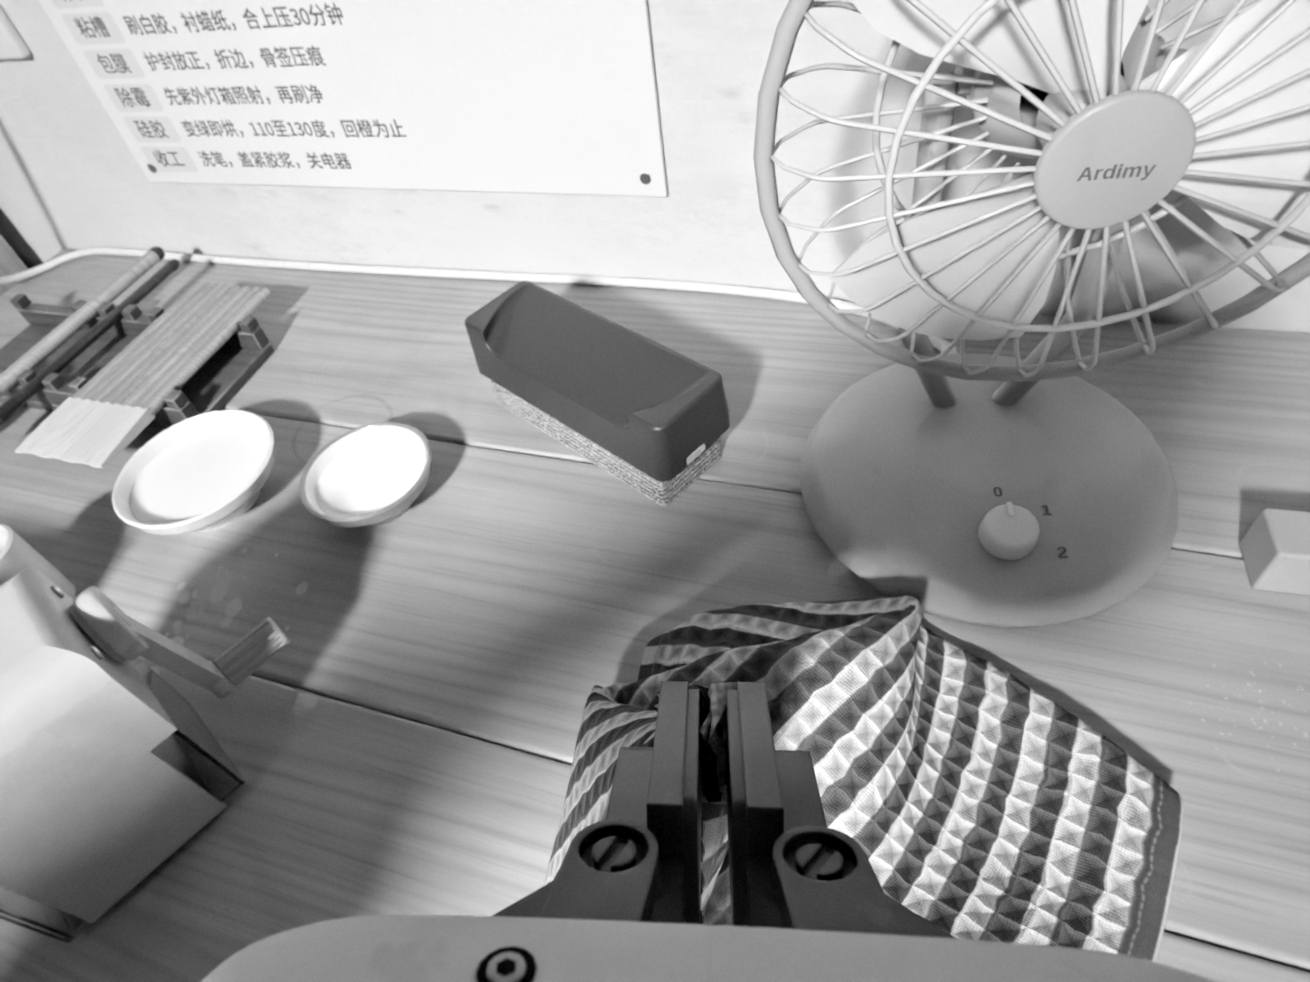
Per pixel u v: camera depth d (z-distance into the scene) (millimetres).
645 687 309
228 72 516
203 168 586
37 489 490
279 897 304
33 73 577
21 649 255
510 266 568
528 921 75
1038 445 353
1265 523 321
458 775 326
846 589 357
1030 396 377
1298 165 238
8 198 694
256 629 339
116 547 446
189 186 612
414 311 558
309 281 608
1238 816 273
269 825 324
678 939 72
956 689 313
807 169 445
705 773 139
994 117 220
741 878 113
